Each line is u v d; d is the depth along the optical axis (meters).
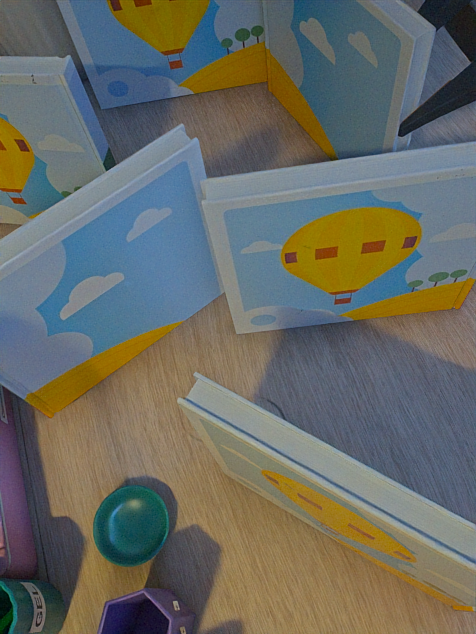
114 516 0.507
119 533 0.501
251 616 0.468
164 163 0.397
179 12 0.611
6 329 0.419
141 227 0.431
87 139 0.505
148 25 0.621
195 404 0.325
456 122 0.655
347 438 0.520
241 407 0.321
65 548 0.504
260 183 0.384
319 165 0.381
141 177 0.393
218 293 0.586
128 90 0.695
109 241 0.420
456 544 0.281
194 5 0.606
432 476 0.499
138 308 0.511
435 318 0.559
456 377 0.533
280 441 0.311
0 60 0.458
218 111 0.697
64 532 0.510
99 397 0.559
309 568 0.479
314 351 0.557
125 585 0.487
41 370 0.486
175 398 0.551
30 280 0.398
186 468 0.523
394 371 0.541
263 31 0.644
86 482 0.526
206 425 0.339
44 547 0.506
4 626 0.415
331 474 0.301
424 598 0.461
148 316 0.531
